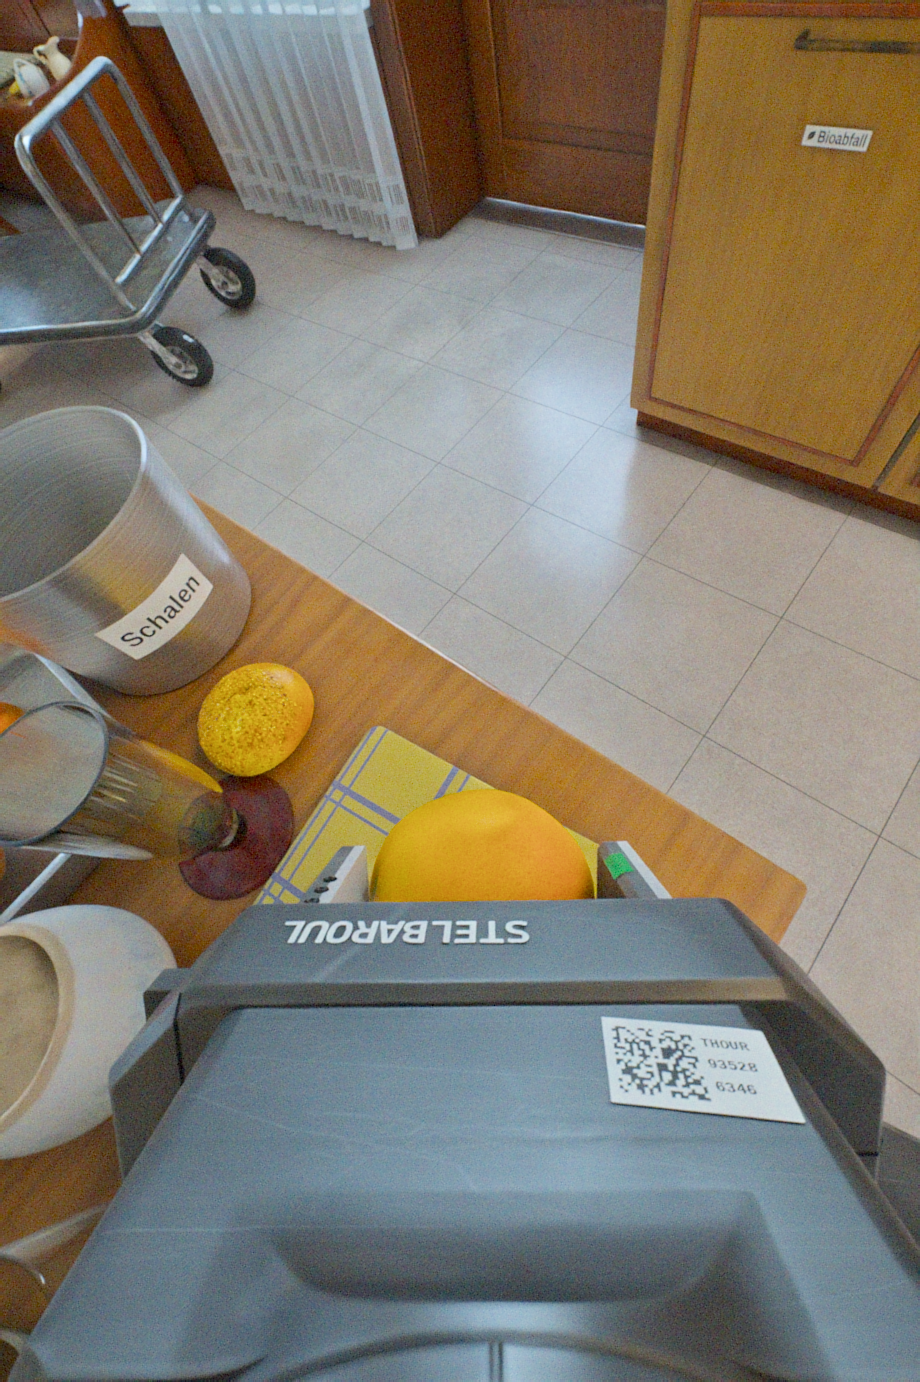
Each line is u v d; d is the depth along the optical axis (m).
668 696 1.155
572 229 1.983
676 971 0.083
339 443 1.699
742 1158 0.058
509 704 0.341
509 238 2.036
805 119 0.799
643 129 1.690
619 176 1.826
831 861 0.969
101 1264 0.050
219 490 1.702
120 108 2.405
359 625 0.388
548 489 1.465
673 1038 0.073
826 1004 0.086
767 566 1.248
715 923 0.095
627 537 1.352
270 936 0.094
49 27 2.490
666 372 1.252
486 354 1.762
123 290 1.676
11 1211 0.270
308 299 2.099
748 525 1.305
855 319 0.948
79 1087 0.227
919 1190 0.655
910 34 0.684
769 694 1.119
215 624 0.374
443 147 1.941
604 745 1.133
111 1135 0.276
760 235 0.941
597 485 1.441
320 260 2.213
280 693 0.340
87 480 0.381
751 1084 0.066
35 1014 0.294
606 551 1.344
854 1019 0.868
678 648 1.199
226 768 0.336
